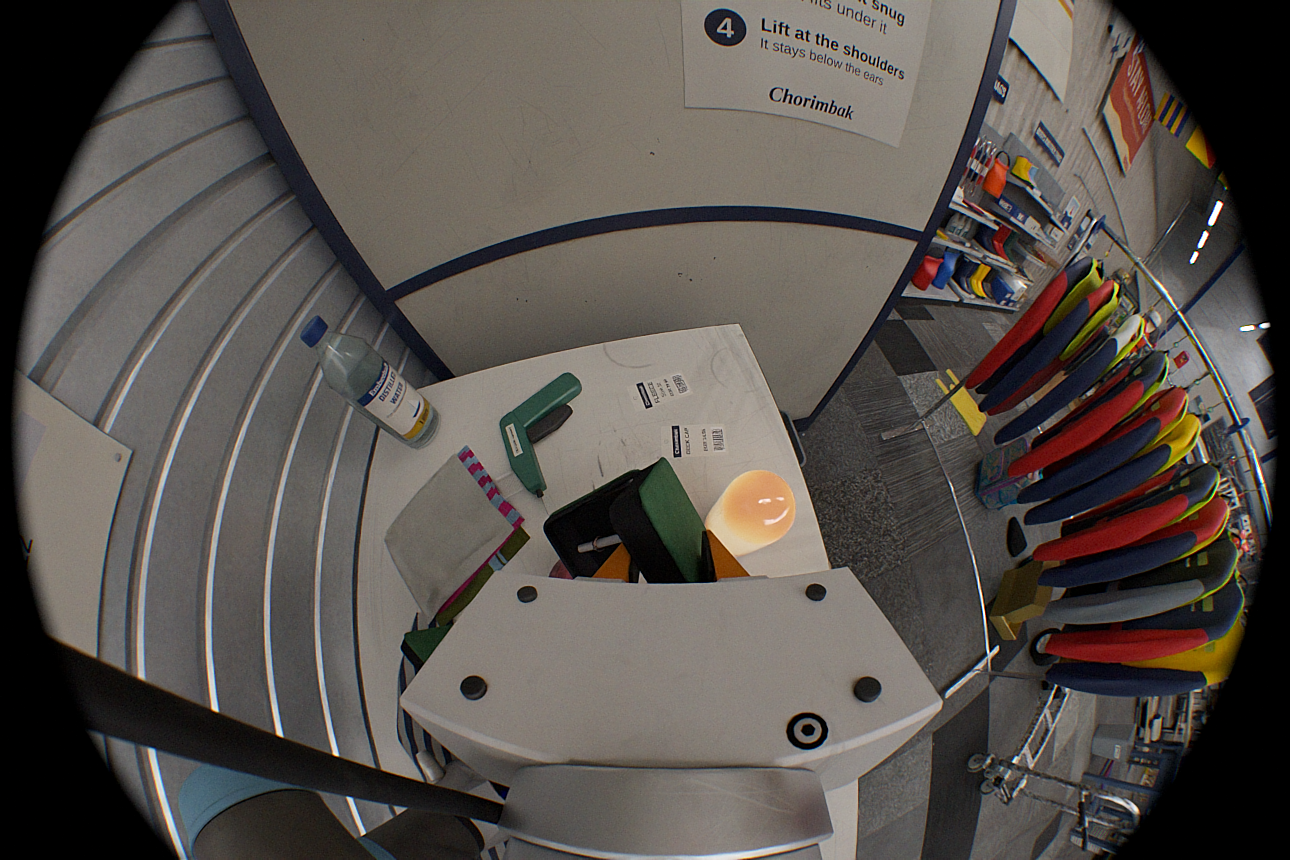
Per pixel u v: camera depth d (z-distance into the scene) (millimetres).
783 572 297
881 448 1260
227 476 125
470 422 423
